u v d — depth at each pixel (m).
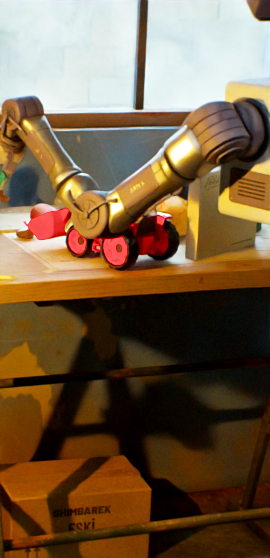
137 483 3.999
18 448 4.252
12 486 3.941
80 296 3.228
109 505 3.943
